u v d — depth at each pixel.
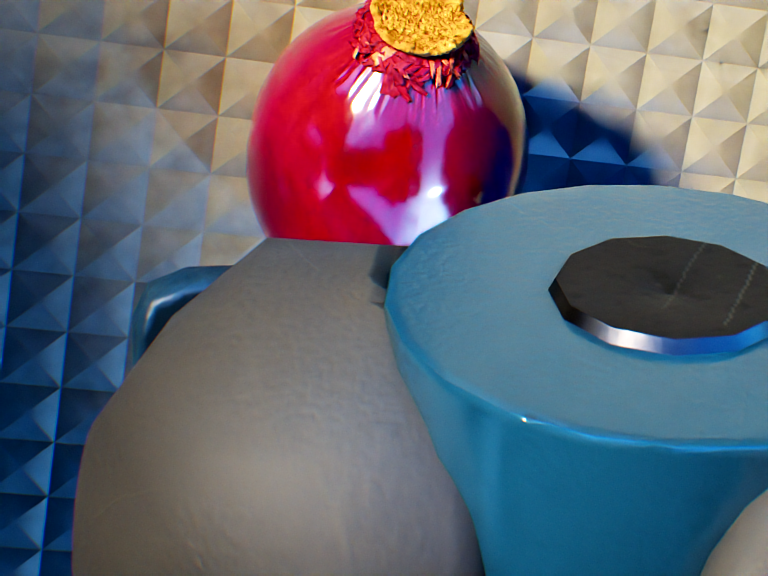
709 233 0.086
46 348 0.163
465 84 0.145
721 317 0.078
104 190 0.160
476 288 0.080
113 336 0.164
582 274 0.080
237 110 0.160
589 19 0.164
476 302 0.079
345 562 0.074
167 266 0.163
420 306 0.078
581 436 0.071
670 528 0.072
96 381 0.164
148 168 0.160
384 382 0.076
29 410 0.164
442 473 0.075
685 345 0.076
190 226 0.162
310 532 0.074
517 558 0.074
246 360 0.077
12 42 0.156
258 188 0.149
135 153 0.160
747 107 0.169
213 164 0.161
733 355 0.077
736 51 0.167
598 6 0.164
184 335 0.080
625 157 0.168
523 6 0.163
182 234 0.162
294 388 0.076
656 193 0.089
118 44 0.157
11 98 0.157
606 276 0.080
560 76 0.165
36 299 0.161
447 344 0.076
